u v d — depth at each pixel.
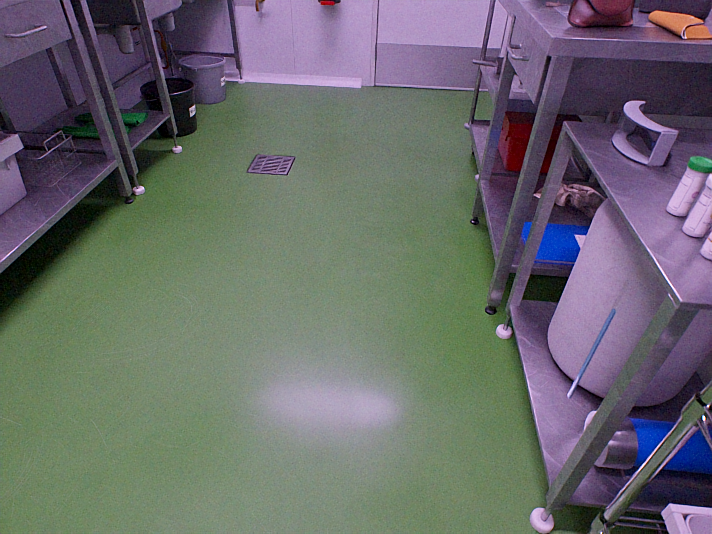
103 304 1.586
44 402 1.281
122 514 1.057
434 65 3.296
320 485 1.117
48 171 1.739
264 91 3.295
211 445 1.192
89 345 1.443
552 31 1.044
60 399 1.290
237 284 1.680
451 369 1.398
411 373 1.383
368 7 3.108
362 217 2.042
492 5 2.111
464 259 1.821
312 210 2.079
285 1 3.136
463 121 2.931
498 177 1.892
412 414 1.274
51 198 1.698
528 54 1.287
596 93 1.163
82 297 1.611
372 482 1.125
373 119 2.928
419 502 1.090
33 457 1.158
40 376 1.349
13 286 1.648
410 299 1.635
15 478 1.116
